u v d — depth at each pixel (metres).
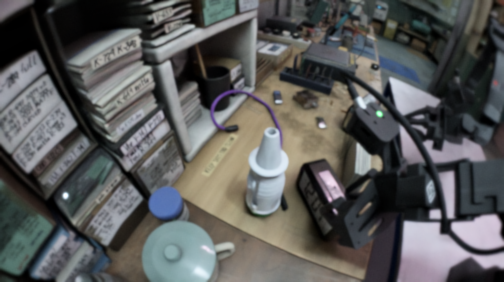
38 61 0.127
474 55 1.299
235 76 0.522
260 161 0.248
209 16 0.294
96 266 0.252
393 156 0.180
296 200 0.371
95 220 0.228
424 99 0.655
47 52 0.130
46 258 0.151
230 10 0.334
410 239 0.303
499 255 0.210
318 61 0.651
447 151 0.459
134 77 0.231
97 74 0.182
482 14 0.967
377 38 3.830
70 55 0.185
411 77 2.505
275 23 0.924
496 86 0.213
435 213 0.332
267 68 0.645
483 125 0.235
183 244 0.216
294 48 0.867
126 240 0.302
